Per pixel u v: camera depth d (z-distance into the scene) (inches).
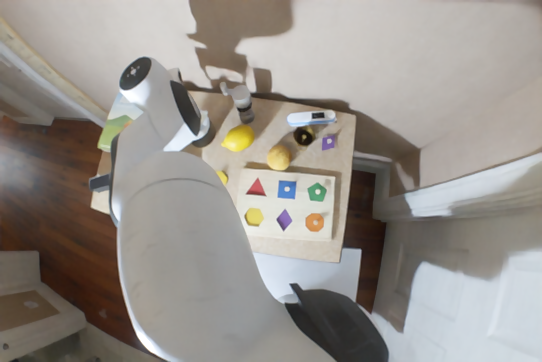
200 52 21.61
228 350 3.95
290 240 26.35
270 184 26.83
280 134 28.56
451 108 24.80
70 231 45.69
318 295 6.40
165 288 3.63
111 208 7.62
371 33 16.84
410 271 40.49
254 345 4.58
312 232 26.32
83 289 42.87
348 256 30.18
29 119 43.00
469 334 20.39
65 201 47.03
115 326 42.53
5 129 44.07
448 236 31.69
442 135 32.48
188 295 3.69
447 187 29.06
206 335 3.58
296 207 26.66
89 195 48.96
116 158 11.18
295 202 26.76
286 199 26.72
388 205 48.41
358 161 51.82
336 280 29.40
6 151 42.99
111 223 48.73
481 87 19.06
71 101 31.86
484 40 13.16
